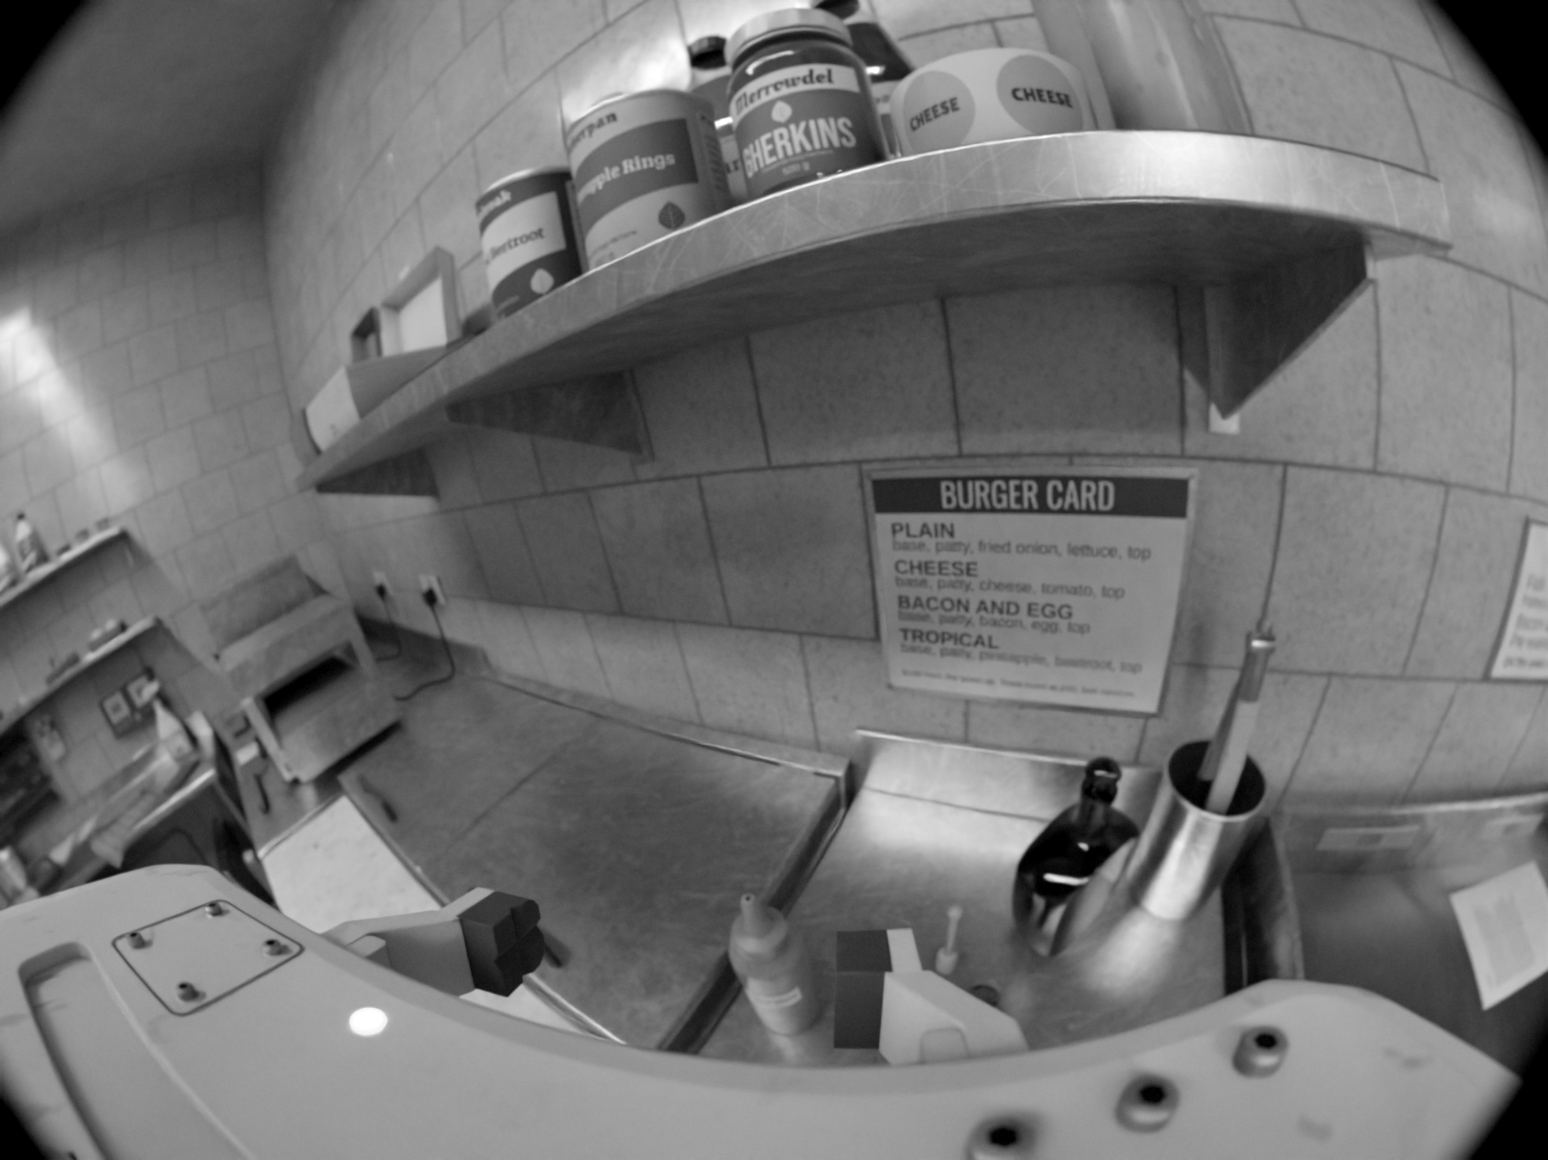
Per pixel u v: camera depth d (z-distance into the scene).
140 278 0.732
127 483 0.887
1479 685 0.186
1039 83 0.119
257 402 1.294
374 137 0.631
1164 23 0.085
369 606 1.596
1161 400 0.334
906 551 0.514
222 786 0.963
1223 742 0.346
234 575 1.298
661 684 0.824
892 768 0.633
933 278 0.282
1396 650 0.260
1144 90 0.114
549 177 0.280
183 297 0.919
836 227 0.174
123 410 0.822
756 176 0.214
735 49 0.184
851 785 0.678
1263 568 0.332
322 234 0.862
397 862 0.642
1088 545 0.415
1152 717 0.440
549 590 0.879
